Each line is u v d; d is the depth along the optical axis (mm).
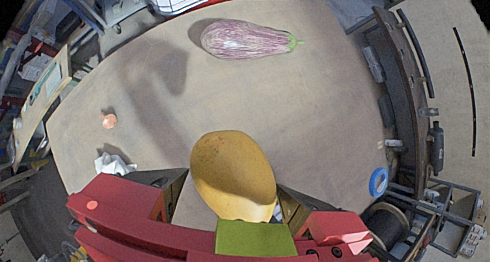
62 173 247
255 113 352
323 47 367
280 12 328
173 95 308
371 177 466
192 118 324
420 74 736
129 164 304
